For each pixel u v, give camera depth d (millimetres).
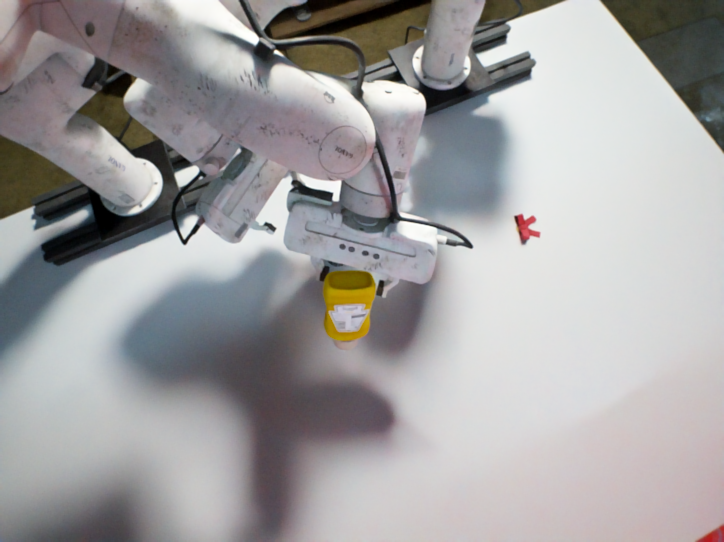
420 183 817
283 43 263
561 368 709
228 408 701
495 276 759
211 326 742
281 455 678
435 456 673
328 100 290
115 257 784
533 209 797
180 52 267
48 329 746
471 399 698
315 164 317
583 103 866
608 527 637
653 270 757
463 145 841
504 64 850
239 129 286
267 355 726
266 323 742
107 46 261
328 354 724
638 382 700
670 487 651
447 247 777
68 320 750
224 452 680
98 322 748
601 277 755
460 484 660
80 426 696
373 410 696
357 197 423
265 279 766
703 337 719
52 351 734
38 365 727
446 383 706
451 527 642
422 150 839
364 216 478
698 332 722
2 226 808
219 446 683
